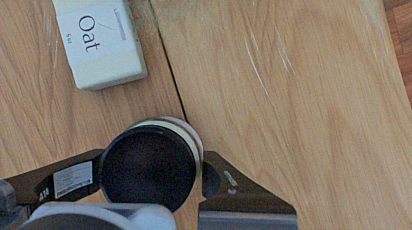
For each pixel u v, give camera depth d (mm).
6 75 231
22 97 231
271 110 229
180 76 229
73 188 150
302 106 229
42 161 233
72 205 75
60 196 141
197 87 229
